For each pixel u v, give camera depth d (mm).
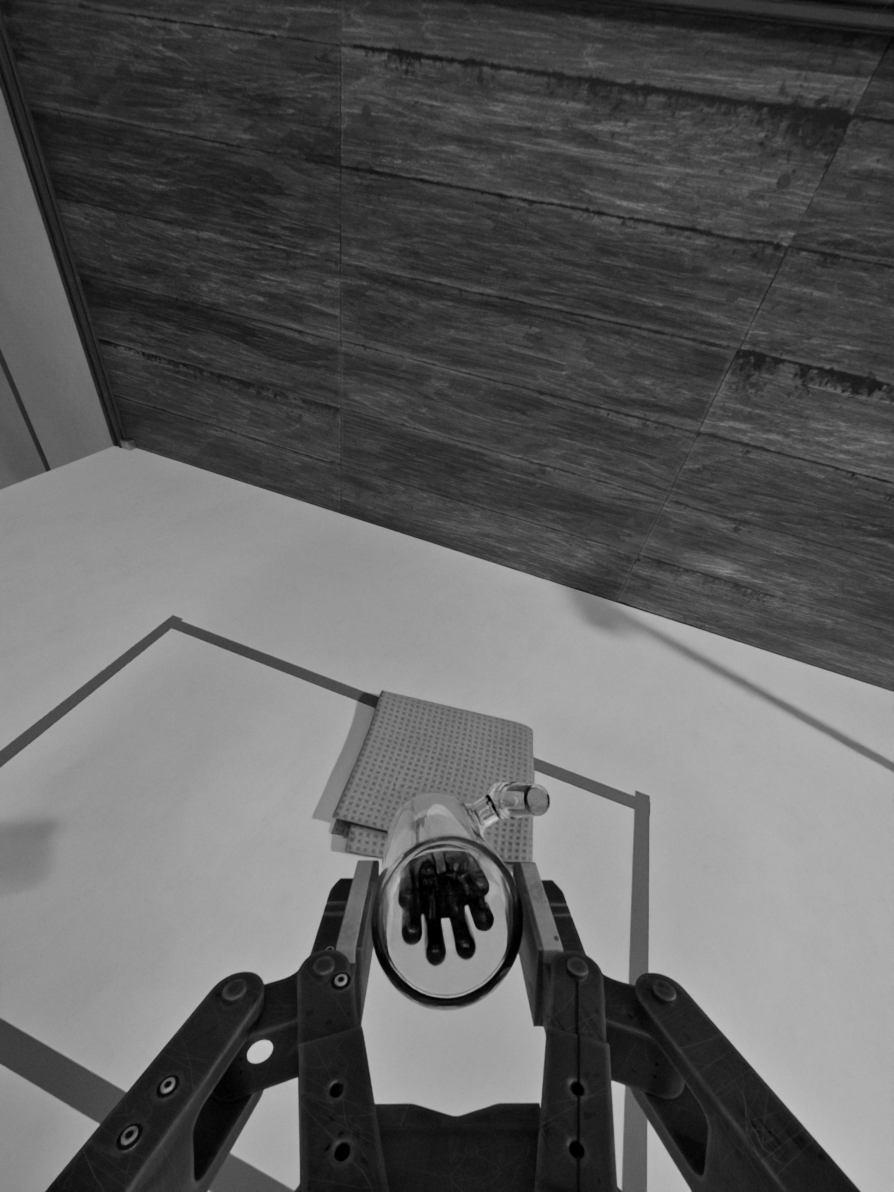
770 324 536
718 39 434
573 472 705
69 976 353
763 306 529
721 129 464
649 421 633
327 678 597
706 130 468
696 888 468
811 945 444
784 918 459
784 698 691
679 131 474
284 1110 318
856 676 744
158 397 878
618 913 440
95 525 760
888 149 438
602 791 533
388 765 499
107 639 593
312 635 649
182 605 655
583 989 109
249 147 603
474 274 602
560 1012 103
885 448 566
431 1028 361
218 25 544
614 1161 74
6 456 1257
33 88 646
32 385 1027
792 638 742
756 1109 86
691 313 553
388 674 616
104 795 453
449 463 763
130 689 544
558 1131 78
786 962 430
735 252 511
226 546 769
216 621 642
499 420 697
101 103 629
